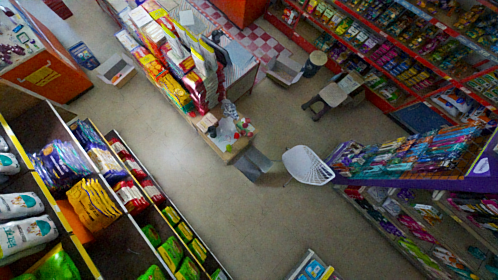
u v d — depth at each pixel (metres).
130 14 1.407
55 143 1.239
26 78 2.022
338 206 2.317
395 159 1.500
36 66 2.053
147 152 2.504
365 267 2.123
